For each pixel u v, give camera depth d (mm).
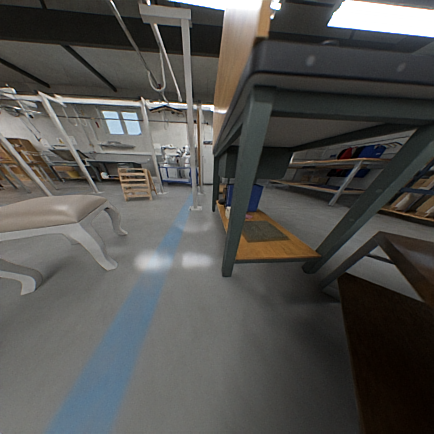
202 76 2657
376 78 186
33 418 245
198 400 268
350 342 277
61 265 626
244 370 310
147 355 331
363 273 616
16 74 2716
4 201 1705
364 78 185
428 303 186
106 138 3724
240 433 236
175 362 320
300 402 268
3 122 3382
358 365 244
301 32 2762
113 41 1927
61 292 492
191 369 310
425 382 226
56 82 2948
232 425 243
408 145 299
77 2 2403
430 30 1384
